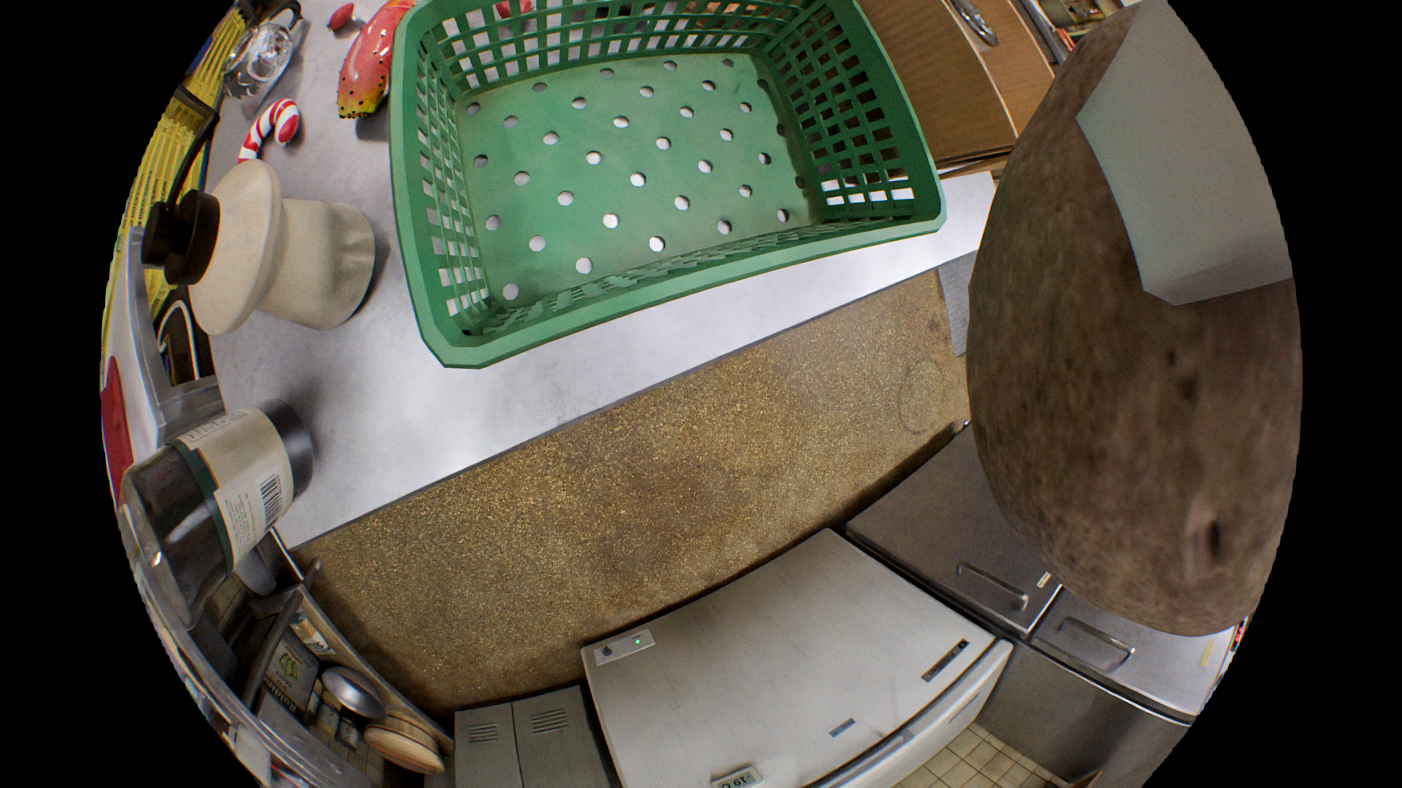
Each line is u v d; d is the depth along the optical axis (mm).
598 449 1029
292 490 132
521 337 123
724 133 236
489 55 171
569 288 217
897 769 494
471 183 186
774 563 1200
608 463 1043
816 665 774
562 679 1078
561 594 1043
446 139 150
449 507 903
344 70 99
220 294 50
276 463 117
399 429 193
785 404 1200
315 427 168
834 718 603
